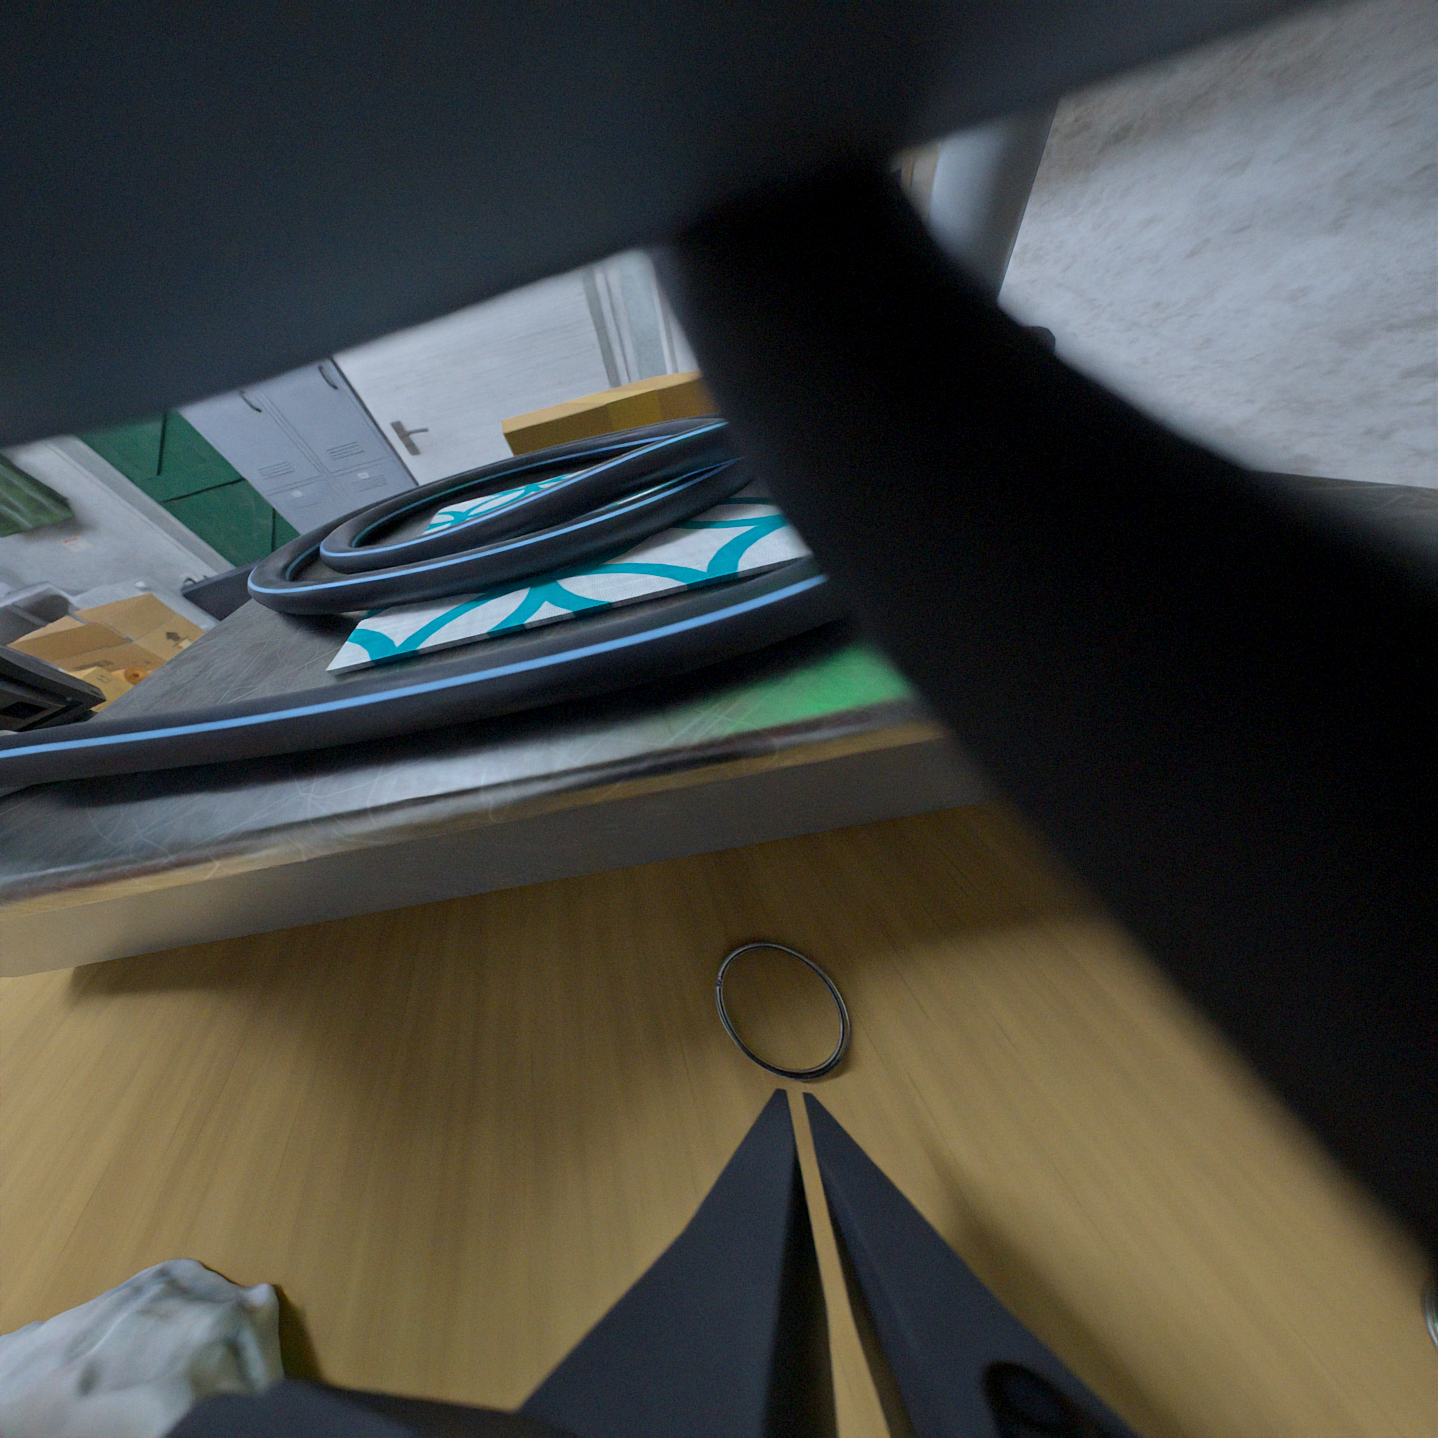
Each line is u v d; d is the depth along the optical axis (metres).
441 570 0.119
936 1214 0.076
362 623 0.131
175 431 2.300
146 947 0.135
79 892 0.073
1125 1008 0.091
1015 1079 0.086
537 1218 0.086
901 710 0.061
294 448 1.930
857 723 0.061
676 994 0.111
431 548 0.141
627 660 0.068
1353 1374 0.058
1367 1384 0.058
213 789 0.083
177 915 0.115
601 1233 0.083
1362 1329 0.061
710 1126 0.091
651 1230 0.082
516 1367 0.073
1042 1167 0.077
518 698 0.071
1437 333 0.149
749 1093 0.093
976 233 0.141
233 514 2.663
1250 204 0.174
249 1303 0.083
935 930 0.109
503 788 0.066
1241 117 0.169
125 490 2.423
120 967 0.156
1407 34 0.136
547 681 0.069
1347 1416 0.057
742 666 0.076
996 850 0.120
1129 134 0.197
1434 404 0.155
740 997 0.107
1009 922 0.107
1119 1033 0.088
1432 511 0.067
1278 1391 0.059
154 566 2.709
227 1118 0.111
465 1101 0.103
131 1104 0.119
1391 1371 0.058
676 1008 0.108
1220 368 0.198
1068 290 0.239
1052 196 0.230
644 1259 0.079
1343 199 0.156
